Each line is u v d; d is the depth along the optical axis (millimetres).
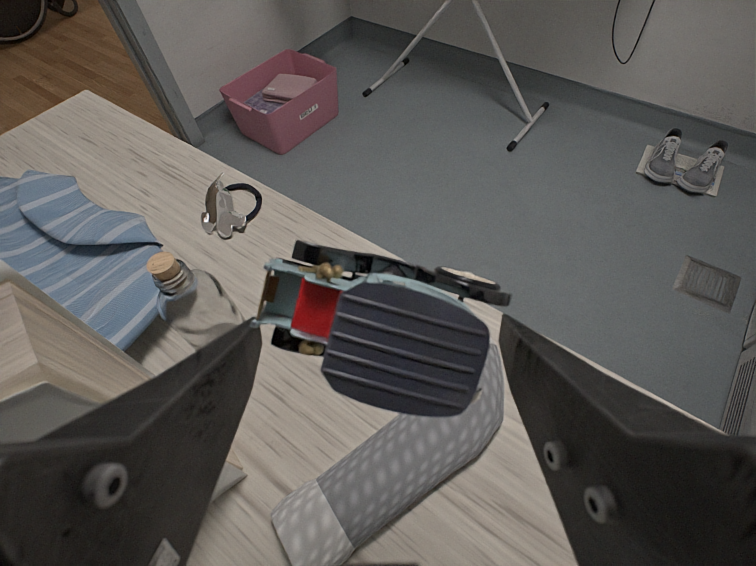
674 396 1152
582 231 1502
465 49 2047
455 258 1463
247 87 1869
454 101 1998
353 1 2241
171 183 415
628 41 1620
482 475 250
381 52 2297
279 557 232
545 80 1916
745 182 1595
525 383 108
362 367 98
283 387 288
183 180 417
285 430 271
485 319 310
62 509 58
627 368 1204
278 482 254
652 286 1355
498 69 2015
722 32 1437
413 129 1892
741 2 1358
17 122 2098
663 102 1694
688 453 59
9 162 449
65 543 59
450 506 242
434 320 96
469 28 1963
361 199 1655
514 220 1549
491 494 244
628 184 1623
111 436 71
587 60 1754
